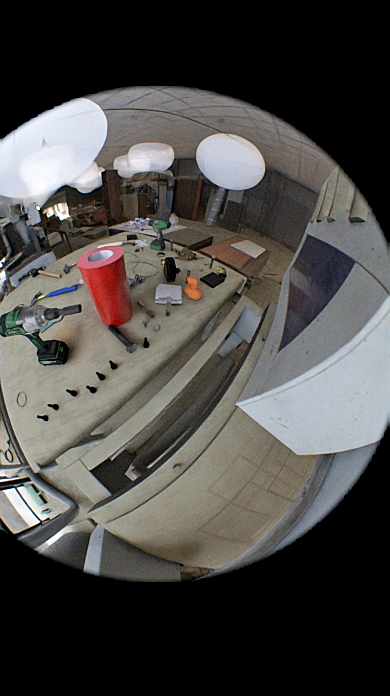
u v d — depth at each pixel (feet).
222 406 1.268
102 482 0.972
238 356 4.729
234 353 4.802
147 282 2.281
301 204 7.790
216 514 0.511
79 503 1.727
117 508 0.623
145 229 8.657
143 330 1.733
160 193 16.373
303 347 0.332
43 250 4.878
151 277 2.366
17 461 1.694
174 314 1.883
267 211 13.351
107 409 1.246
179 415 3.678
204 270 2.566
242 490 0.648
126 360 1.510
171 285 2.223
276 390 0.375
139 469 1.738
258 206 14.487
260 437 0.975
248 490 0.629
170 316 1.862
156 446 2.013
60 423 1.069
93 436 2.779
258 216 15.942
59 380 1.336
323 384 0.200
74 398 1.241
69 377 1.367
